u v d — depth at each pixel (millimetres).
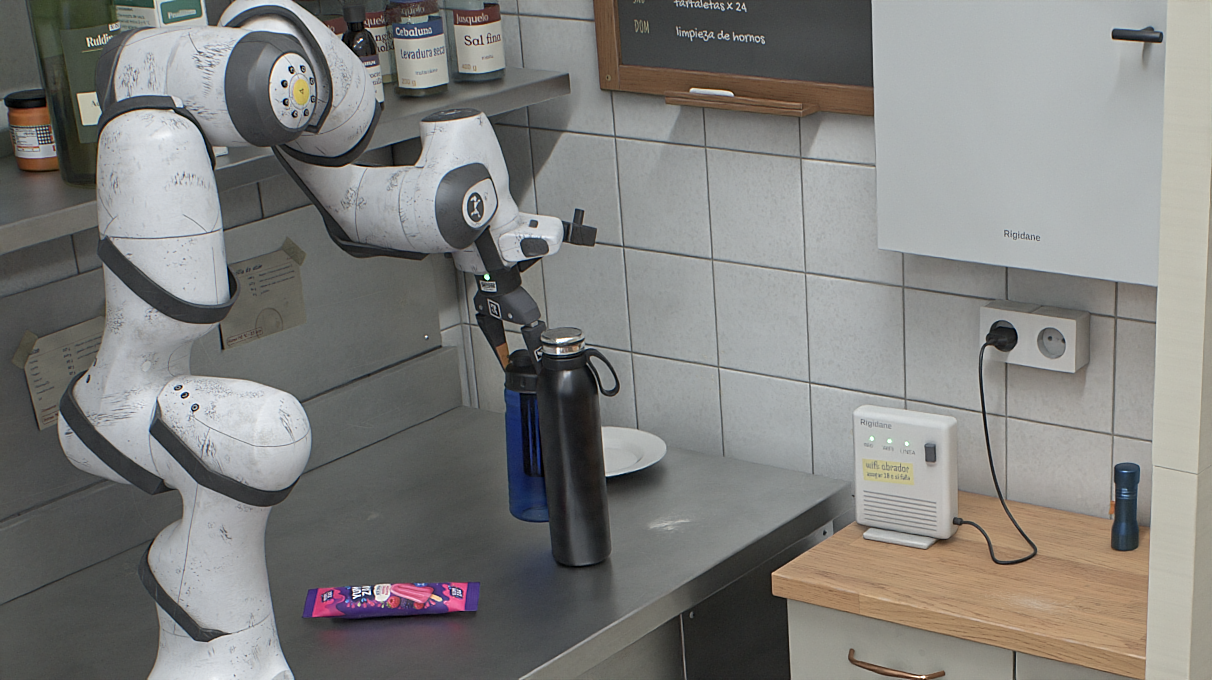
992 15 2387
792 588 2564
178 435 2007
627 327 3000
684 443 3028
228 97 1957
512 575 2585
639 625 2496
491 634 2433
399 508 2796
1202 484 1669
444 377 3121
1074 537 2649
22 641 2448
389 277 3010
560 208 2981
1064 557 2593
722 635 2708
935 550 2623
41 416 2555
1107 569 2557
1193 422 1641
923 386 2776
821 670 2623
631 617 2479
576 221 2576
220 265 2002
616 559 2622
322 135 2153
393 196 2354
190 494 2033
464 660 2372
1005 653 2466
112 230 1953
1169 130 1561
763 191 2790
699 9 2720
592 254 2982
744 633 2752
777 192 2779
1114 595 2488
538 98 2786
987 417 2743
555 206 2984
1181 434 1652
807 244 2786
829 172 2724
